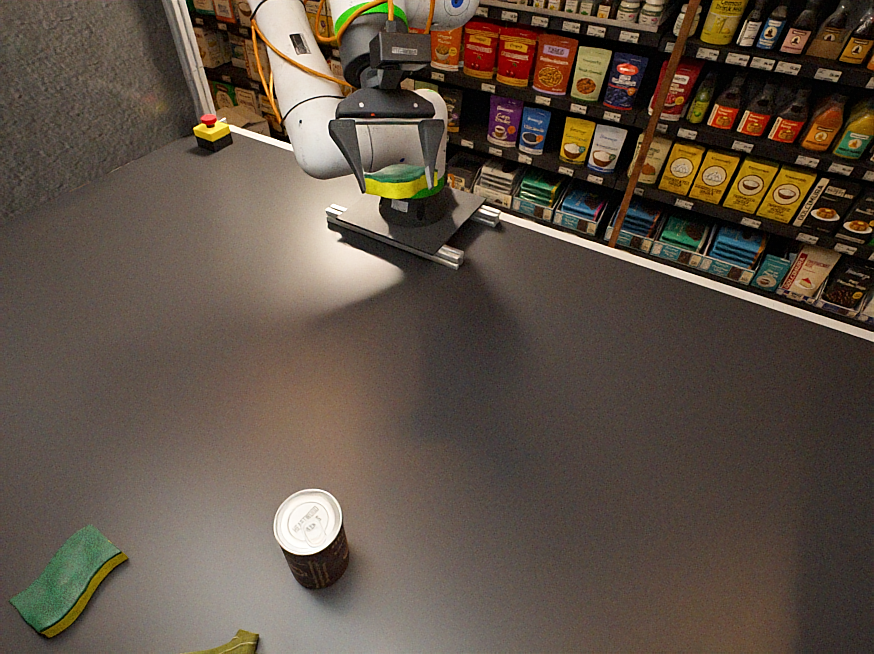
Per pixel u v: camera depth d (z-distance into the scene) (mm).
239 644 574
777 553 668
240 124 2613
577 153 2123
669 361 898
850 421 813
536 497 719
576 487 730
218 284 1032
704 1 1919
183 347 912
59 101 1178
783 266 1966
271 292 1016
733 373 880
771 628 607
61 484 727
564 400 837
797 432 798
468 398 839
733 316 979
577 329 951
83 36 1170
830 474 748
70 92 1191
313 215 1207
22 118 1129
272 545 670
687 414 820
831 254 1908
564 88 2008
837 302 1952
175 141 1464
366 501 713
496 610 618
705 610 620
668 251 2167
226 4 2588
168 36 1338
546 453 768
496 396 842
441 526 689
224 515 698
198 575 643
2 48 1053
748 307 997
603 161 2084
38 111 1150
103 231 1155
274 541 674
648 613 617
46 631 582
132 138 1358
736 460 763
